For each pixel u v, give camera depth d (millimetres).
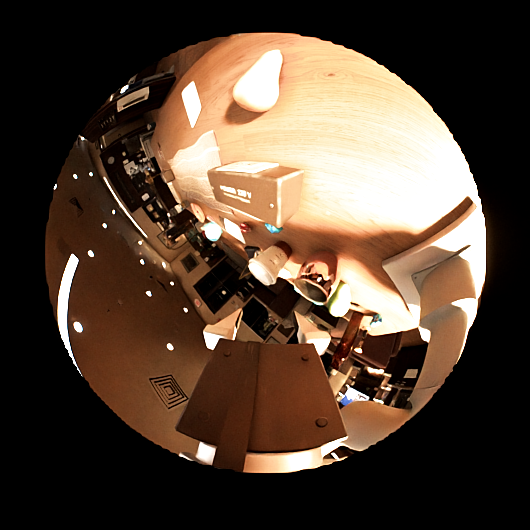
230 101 126
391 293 178
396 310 183
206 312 3922
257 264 286
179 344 1670
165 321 1880
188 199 769
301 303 2131
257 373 55
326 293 192
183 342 1835
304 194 202
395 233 123
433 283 68
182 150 352
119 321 790
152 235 4160
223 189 230
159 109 1135
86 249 645
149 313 1582
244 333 3524
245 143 194
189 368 1303
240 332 3548
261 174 150
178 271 5148
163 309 2160
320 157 137
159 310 1977
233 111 144
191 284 4685
